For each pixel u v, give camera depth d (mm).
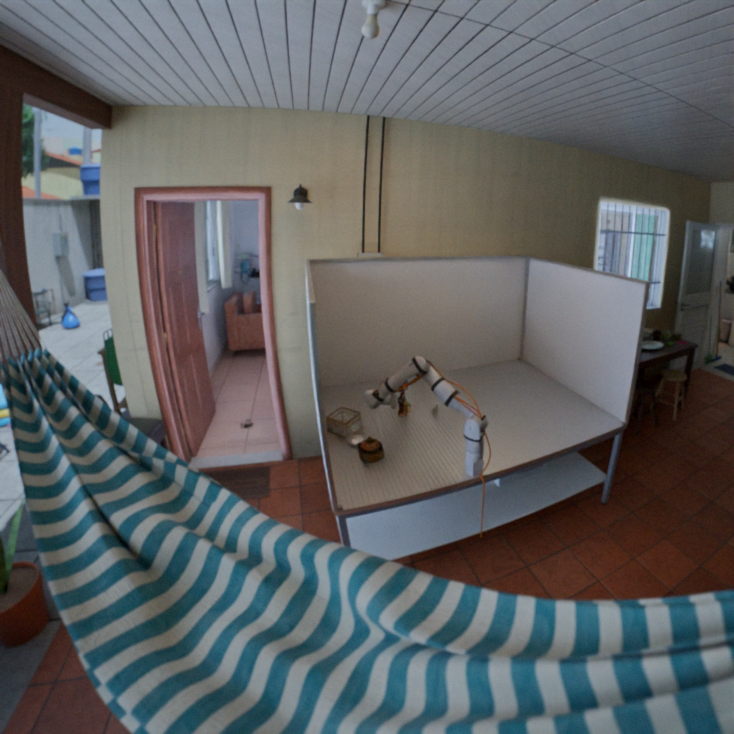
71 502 615
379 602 627
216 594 644
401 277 2696
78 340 3958
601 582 1671
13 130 887
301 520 1982
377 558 762
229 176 2120
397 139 2628
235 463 2386
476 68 1634
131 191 1810
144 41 1029
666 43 1182
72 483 642
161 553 646
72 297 5308
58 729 559
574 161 3424
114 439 879
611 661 398
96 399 885
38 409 715
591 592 1608
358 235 2614
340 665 522
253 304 4623
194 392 2523
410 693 460
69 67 1064
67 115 1281
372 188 2606
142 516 687
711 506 2196
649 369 4543
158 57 1187
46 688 648
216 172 2073
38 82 985
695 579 1607
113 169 1725
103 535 587
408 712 424
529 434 2113
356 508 1410
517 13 1106
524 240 3294
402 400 2038
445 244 2949
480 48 1409
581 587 1646
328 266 2426
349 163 2496
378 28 1037
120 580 533
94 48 976
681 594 1523
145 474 825
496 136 3002
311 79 1718
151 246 1977
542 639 519
